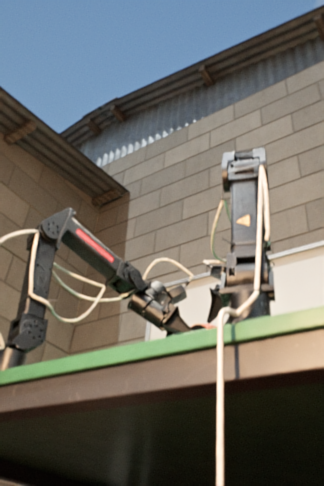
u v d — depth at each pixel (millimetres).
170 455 1165
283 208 2469
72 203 3270
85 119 4460
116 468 1374
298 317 545
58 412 740
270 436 940
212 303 1057
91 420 945
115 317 2760
